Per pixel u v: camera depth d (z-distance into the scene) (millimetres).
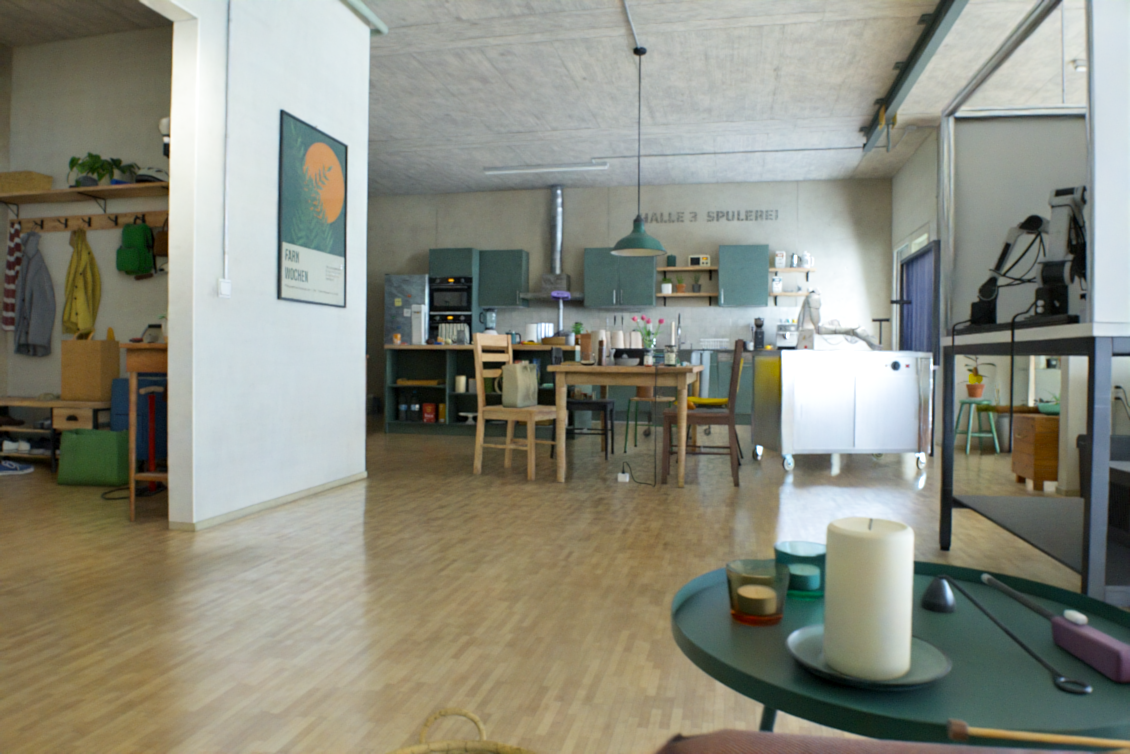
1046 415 4603
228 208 3531
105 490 4272
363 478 4866
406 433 7728
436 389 7908
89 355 4896
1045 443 4525
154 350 3441
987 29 4990
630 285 9542
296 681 1801
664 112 6900
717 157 8423
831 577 611
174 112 3309
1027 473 4645
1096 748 482
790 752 370
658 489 4575
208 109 3374
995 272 2729
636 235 5393
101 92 5177
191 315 3300
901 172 8687
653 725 1608
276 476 3945
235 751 1466
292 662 1914
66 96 5242
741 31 5143
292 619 2232
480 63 5776
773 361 5495
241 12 3581
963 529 3504
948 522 3098
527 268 10091
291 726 1577
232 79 3533
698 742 393
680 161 8624
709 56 5589
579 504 4083
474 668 1901
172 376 3325
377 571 2757
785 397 5320
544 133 7594
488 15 4944
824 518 3756
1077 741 359
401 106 6789
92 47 5191
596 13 4905
